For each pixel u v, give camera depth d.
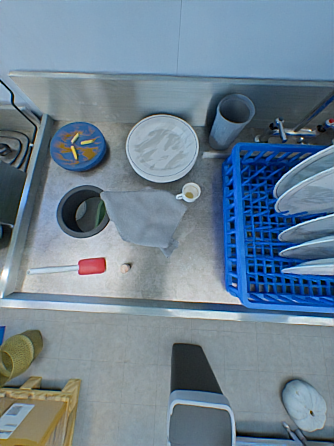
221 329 1.215
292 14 0.301
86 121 0.560
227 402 0.738
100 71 0.419
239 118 0.471
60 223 0.476
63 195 0.502
